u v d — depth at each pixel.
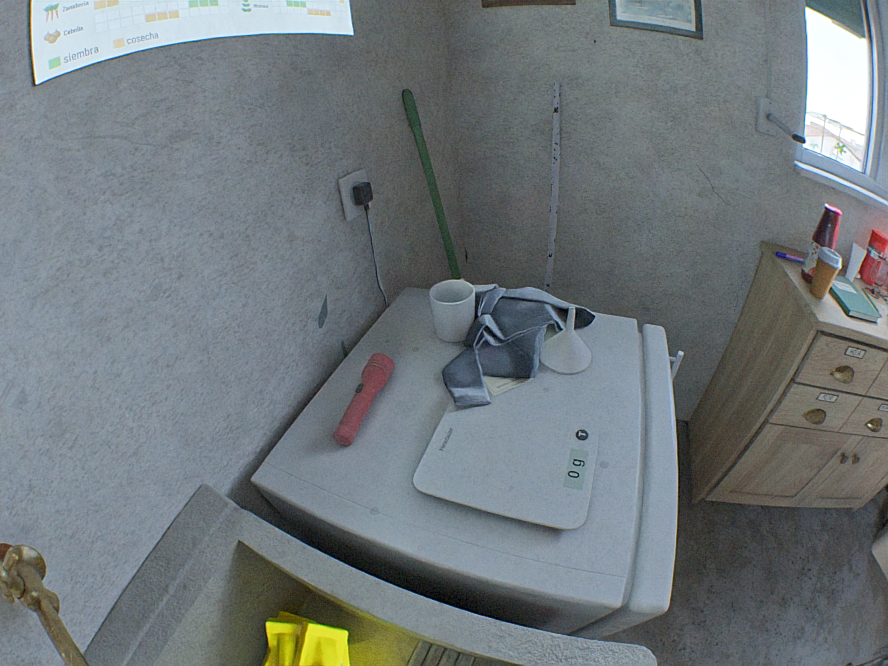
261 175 0.455
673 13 0.574
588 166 0.980
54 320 0.227
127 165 0.270
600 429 0.486
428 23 0.763
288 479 0.470
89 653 0.183
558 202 1.091
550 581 0.331
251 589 0.385
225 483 0.472
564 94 0.871
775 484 0.851
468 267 1.380
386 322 0.748
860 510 0.717
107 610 0.245
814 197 0.666
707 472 1.035
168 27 0.236
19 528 0.163
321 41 0.470
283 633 0.383
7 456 0.168
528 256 1.255
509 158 1.063
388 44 0.639
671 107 0.761
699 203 0.890
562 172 1.025
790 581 0.684
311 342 0.635
